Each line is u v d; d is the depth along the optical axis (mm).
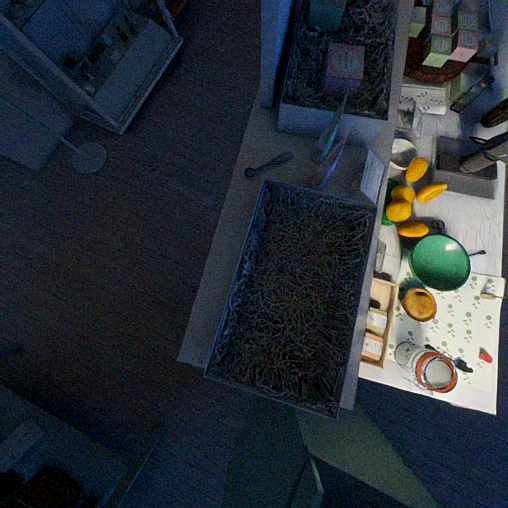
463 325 504
